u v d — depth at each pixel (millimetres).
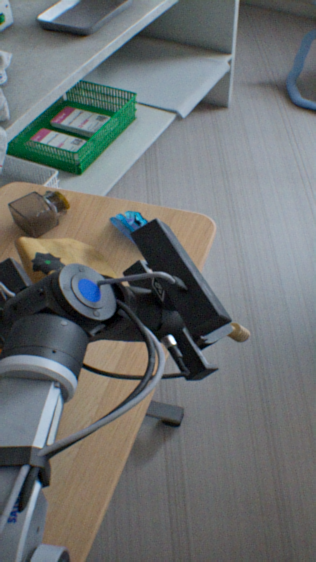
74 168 1869
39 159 1866
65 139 1908
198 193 2224
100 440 809
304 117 2500
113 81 2155
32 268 903
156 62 2231
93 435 813
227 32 2188
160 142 2403
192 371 558
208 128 2455
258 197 2209
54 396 397
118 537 1466
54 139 1909
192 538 1464
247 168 2305
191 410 1697
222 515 1503
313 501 1521
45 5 1476
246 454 1611
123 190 2237
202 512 1509
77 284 468
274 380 1753
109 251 1015
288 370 1773
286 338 1841
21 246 921
